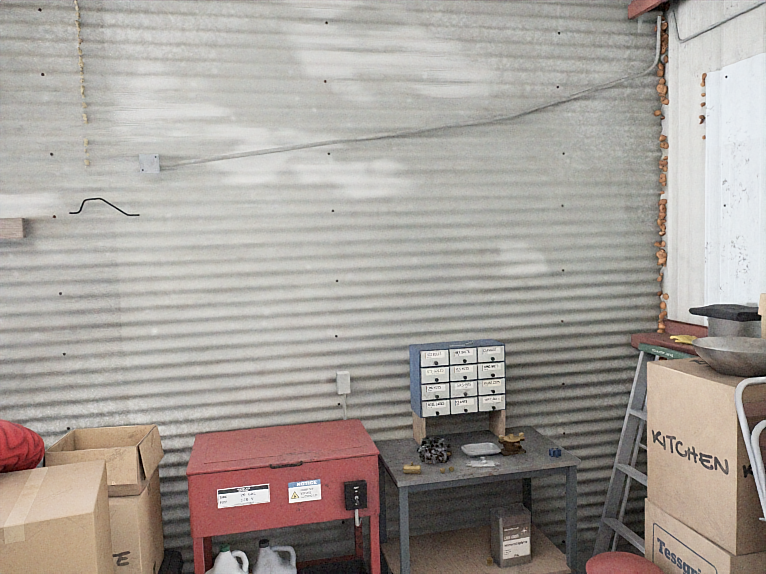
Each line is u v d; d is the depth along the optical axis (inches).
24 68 103.88
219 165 111.51
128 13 106.32
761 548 85.04
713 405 86.45
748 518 84.08
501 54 122.14
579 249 128.77
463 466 105.20
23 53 103.62
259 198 113.11
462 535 121.48
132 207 109.12
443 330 122.77
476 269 124.03
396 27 116.62
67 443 100.16
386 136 116.73
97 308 108.27
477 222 122.78
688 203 124.41
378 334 119.81
